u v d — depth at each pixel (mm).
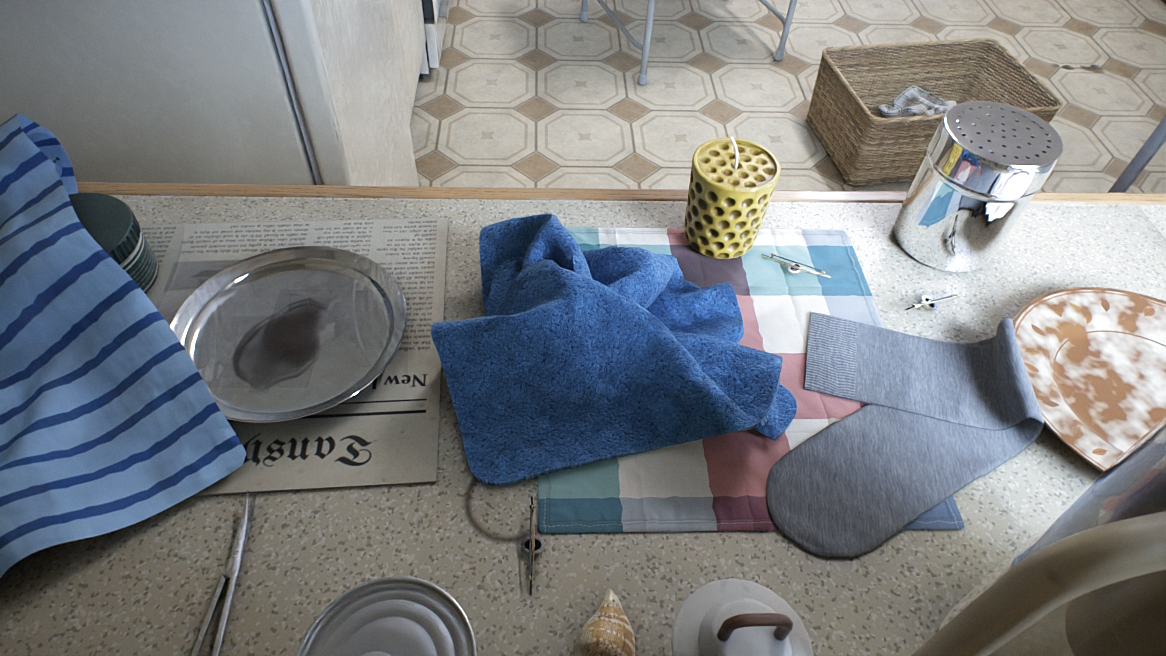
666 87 2479
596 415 510
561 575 444
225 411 494
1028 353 549
